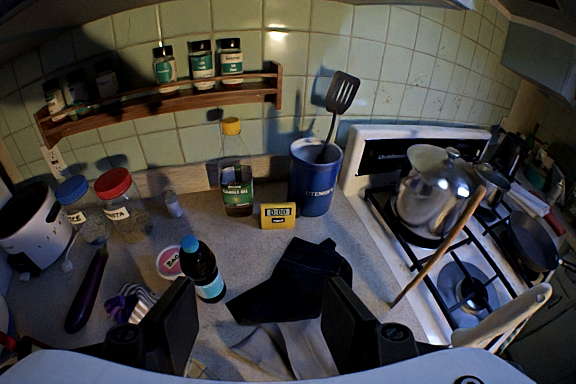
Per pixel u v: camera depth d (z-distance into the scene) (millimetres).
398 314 359
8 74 238
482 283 390
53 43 263
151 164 543
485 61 526
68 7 137
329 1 378
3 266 298
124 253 443
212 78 386
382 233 553
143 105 378
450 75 553
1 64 191
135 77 393
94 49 318
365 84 535
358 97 558
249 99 491
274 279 419
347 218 556
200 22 360
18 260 274
